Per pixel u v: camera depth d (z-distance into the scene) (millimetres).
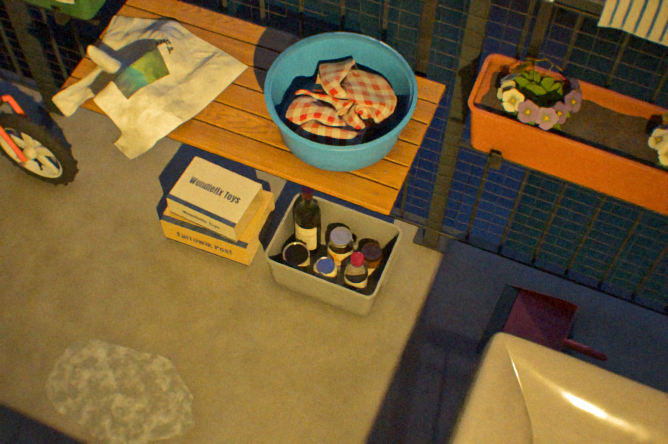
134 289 2509
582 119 1758
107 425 2293
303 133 1745
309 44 1829
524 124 1720
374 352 2417
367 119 1814
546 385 1630
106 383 2355
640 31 1390
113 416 2306
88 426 2290
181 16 2012
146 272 2538
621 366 2400
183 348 2415
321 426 2304
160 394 2342
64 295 2495
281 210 2655
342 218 2509
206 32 1986
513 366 1649
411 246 2595
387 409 2331
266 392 2352
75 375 2365
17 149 2513
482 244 2498
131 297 2495
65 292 2500
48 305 2477
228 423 2304
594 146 1722
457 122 2076
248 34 1984
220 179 2483
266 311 2478
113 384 2354
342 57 1878
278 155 1808
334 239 2463
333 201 2674
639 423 1588
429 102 1894
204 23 2001
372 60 1860
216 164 2741
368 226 2488
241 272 2543
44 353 2399
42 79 2700
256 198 2544
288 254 2451
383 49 1823
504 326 2457
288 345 2425
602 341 2439
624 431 1593
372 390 2359
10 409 2311
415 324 2463
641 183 1725
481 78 1780
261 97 1888
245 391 2352
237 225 2495
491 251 2466
